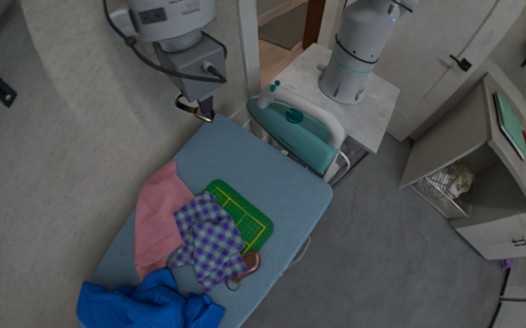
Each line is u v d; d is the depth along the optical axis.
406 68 0.961
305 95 0.558
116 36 0.137
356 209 1.301
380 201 1.322
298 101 0.369
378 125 0.532
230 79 0.567
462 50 0.598
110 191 0.378
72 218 0.286
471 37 0.503
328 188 0.438
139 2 0.109
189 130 0.548
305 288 1.120
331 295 1.101
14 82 0.077
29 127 0.133
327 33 1.142
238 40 0.475
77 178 0.271
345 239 1.231
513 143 0.480
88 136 0.261
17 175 0.129
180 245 0.384
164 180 0.412
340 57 0.434
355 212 1.294
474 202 1.055
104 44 0.194
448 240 1.205
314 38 1.485
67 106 0.191
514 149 0.491
